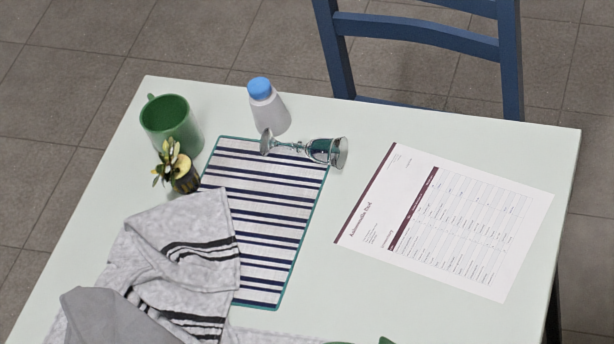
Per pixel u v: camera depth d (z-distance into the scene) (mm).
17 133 2775
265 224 1708
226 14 3009
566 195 1727
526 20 2961
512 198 1725
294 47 2926
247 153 1793
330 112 1844
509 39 1958
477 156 1779
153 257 1653
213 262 1652
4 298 2483
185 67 2895
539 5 2993
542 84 2821
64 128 2781
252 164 1779
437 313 1606
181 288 1622
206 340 1570
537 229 1688
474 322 1595
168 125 1808
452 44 2030
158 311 1606
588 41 2907
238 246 1684
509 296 1620
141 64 2906
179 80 1898
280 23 2982
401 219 1707
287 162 1780
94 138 2758
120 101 2830
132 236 1681
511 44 1966
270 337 1586
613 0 2996
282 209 1724
